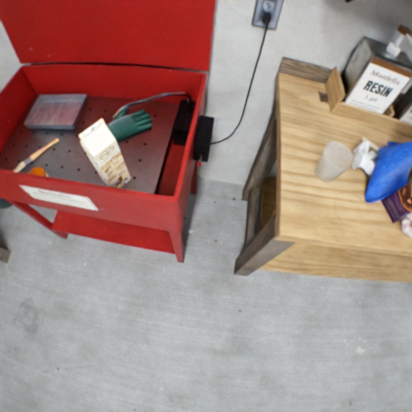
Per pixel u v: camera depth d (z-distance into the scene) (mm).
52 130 884
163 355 1202
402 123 720
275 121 940
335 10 596
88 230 1245
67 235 1425
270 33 719
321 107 772
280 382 1168
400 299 1382
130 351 1196
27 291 1266
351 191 643
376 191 619
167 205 647
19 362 1086
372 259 1266
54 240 1412
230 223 1541
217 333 1271
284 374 1188
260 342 1260
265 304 1350
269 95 963
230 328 1286
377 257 1272
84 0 608
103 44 755
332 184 647
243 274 1363
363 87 661
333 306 1358
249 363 1209
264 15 632
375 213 620
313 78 821
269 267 1222
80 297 1290
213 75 916
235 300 1352
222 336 1265
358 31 635
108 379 1119
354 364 1210
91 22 679
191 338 1251
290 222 593
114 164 692
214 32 747
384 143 734
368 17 583
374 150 715
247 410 1097
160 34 714
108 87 918
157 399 1098
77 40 740
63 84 912
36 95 964
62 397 1041
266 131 1091
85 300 1287
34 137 866
